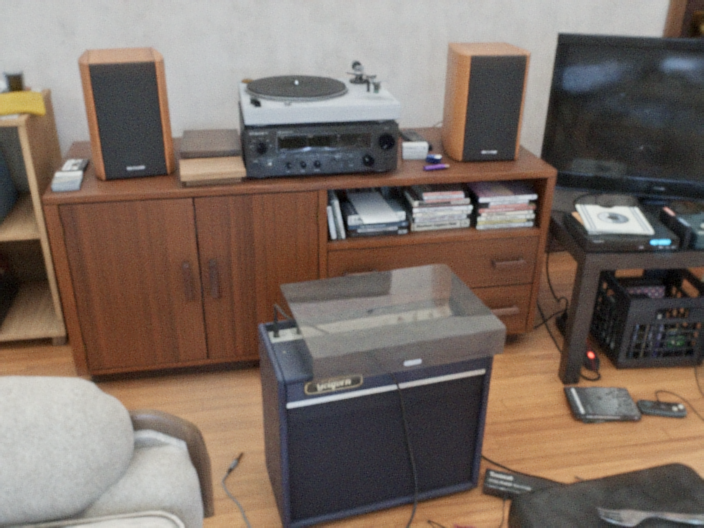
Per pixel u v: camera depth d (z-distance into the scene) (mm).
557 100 2183
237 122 2555
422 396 1581
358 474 1627
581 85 2151
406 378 1529
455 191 2090
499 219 2152
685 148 2163
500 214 2144
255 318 2105
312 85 2050
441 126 2498
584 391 2100
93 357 2058
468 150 2113
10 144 2383
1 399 1044
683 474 1051
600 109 2169
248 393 2113
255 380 2173
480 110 2062
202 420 1998
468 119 2070
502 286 2228
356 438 1577
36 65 2342
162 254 1957
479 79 2020
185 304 2039
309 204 1976
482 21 2564
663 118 2139
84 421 1048
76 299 1967
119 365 2087
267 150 1923
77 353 2042
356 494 1653
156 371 2171
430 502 1729
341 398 1505
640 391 2150
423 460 1671
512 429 1981
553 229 2215
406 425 1605
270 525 1657
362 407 1543
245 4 2383
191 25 2379
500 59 2002
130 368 2100
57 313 2265
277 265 2041
